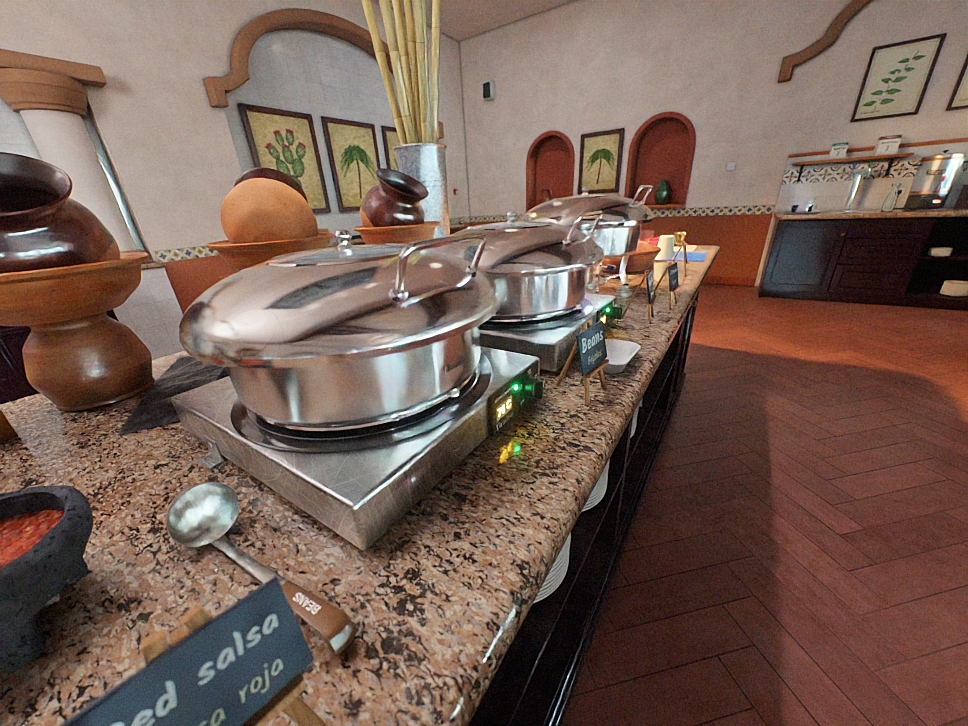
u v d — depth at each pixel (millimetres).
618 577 1302
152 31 3020
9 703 273
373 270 412
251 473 475
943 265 3923
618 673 1042
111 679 283
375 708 257
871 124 3854
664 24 4453
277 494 460
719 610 1182
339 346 352
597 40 4872
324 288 379
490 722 611
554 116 5495
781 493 1612
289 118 4078
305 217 948
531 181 6113
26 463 551
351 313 361
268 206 880
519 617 325
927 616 1131
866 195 4049
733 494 1622
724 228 4861
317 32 4170
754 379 2569
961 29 3360
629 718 952
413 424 452
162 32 3069
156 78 3092
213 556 381
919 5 3435
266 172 976
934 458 1756
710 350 3069
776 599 1203
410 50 1298
